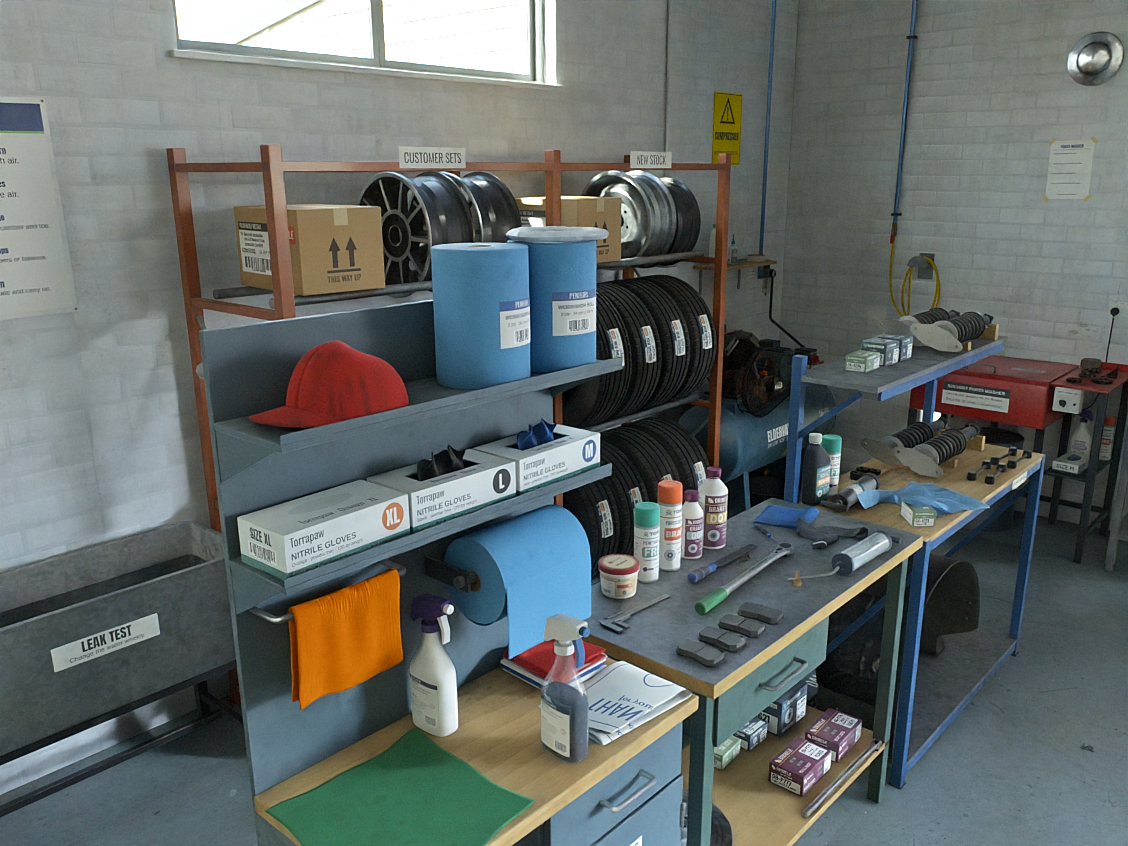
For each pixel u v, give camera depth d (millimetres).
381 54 3706
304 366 1418
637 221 4163
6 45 2660
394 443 1697
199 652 2944
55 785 2868
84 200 2888
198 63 3073
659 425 4705
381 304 3797
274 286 2749
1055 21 4848
